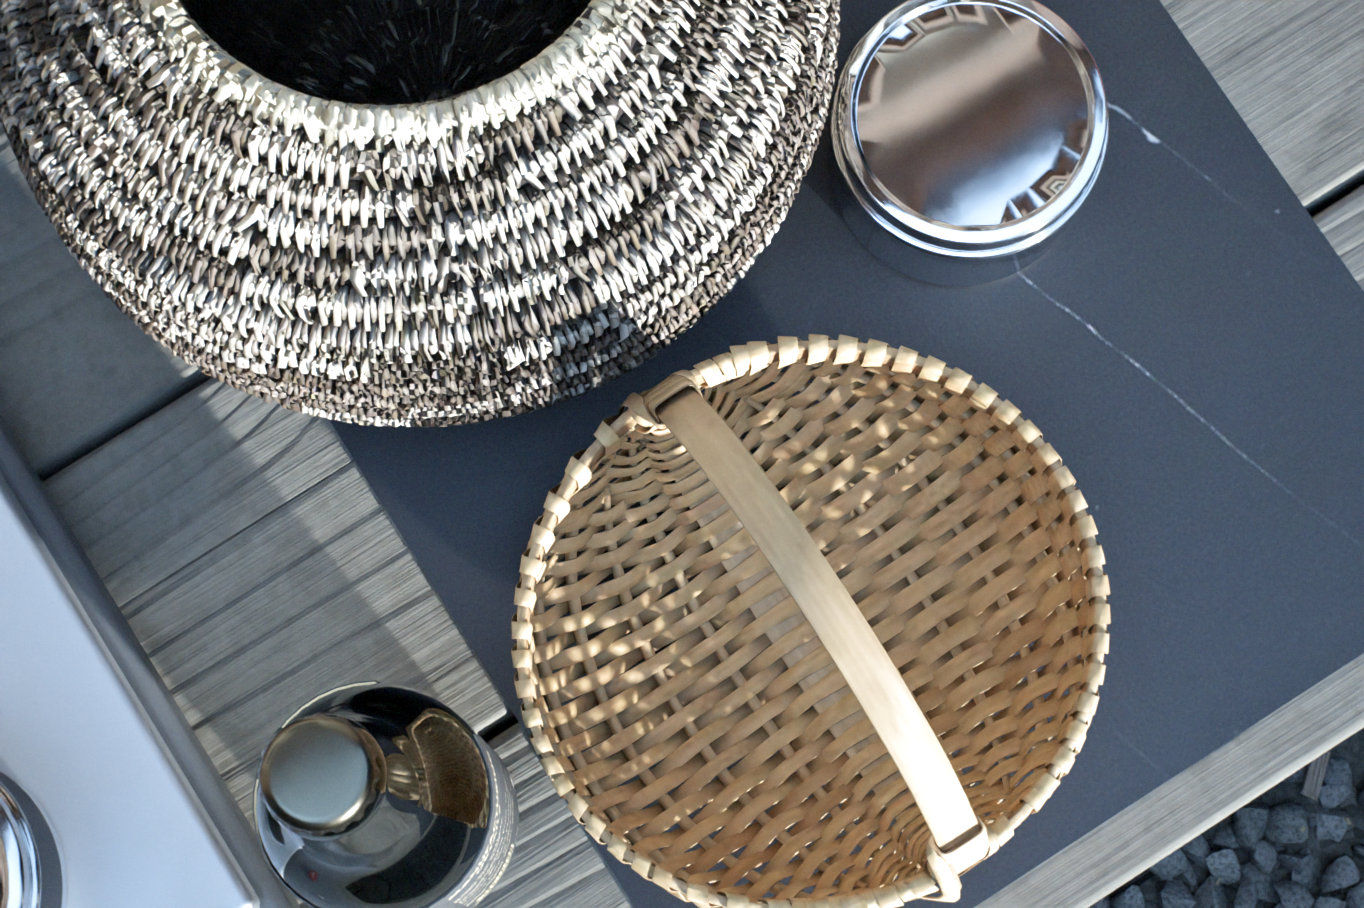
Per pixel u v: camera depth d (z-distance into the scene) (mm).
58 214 755
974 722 835
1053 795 851
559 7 882
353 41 885
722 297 795
